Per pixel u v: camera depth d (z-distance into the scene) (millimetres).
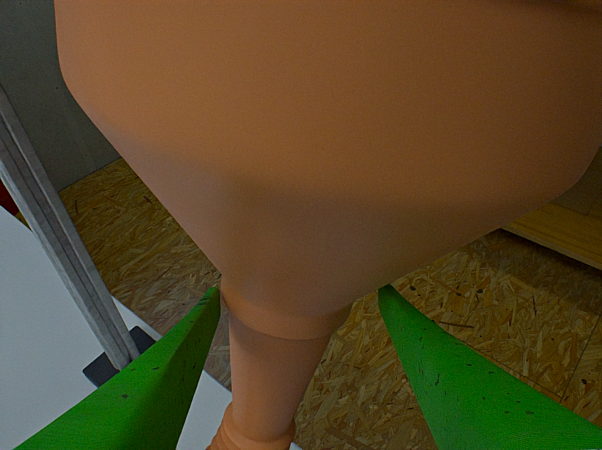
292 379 177
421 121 74
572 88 79
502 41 69
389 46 68
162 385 100
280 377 175
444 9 66
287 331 157
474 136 77
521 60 72
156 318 1426
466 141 77
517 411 81
